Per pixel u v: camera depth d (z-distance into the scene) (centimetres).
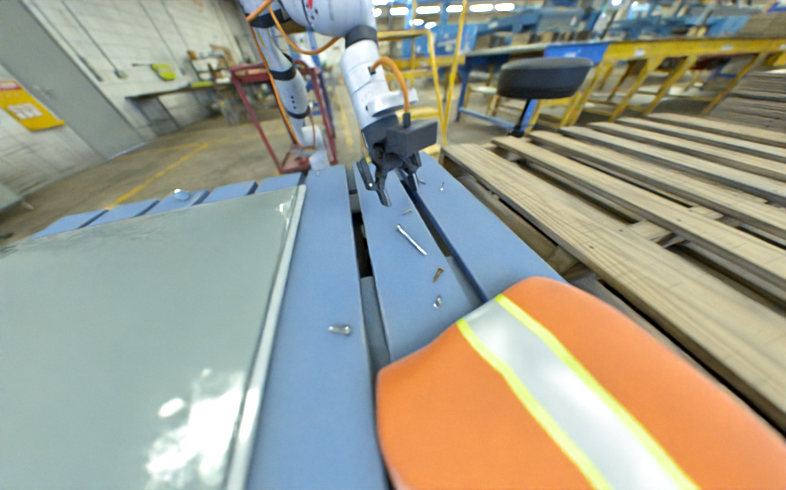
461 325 19.9
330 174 54.9
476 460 13.0
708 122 67.0
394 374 16.8
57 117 243.8
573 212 34.8
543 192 40.3
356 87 27.0
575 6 682.7
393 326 22.1
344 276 27.9
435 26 920.3
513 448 13.3
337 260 30.3
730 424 11.5
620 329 16.0
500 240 31.0
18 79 213.0
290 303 25.3
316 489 13.7
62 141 245.3
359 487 13.7
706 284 22.8
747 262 24.8
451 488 12.3
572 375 15.4
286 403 17.6
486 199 60.1
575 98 177.6
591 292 35.2
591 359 15.4
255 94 599.1
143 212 48.2
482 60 239.9
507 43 642.1
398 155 32.8
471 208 37.9
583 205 36.1
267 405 17.5
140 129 352.7
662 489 11.2
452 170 68.9
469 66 240.9
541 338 17.2
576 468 12.3
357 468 14.4
